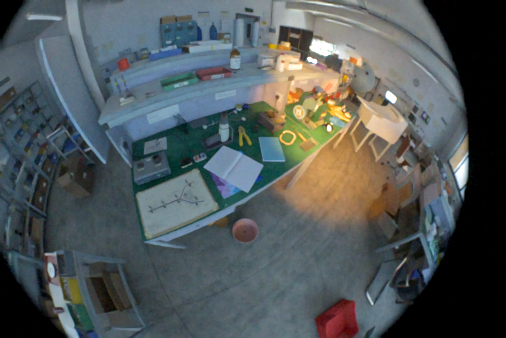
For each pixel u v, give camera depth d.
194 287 0.792
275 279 0.824
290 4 2.991
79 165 1.230
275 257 0.983
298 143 0.934
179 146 0.912
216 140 0.899
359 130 2.354
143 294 0.649
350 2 1.099
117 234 1.046
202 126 1.056
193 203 0.635
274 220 1.252
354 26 2.502
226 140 0.925
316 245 0.994
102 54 2.134
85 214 1.101
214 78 0.718
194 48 0.807
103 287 0.507
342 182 1.482
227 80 0.725
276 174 0.761
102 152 0.601
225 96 1.107
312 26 4.270
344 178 1.523
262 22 3.539
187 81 0.650
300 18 3.784
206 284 0.822
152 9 2.037
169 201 0.635
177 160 0.831
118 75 0.646
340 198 1.324
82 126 0.441
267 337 0.347
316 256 0.910
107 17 1.540
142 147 0.905
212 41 0.860
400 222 0.544
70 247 0.703
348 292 0.464
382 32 1.009
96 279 0.514
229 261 0.987
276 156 0.839
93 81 0.519
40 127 1.091
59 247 0.606
